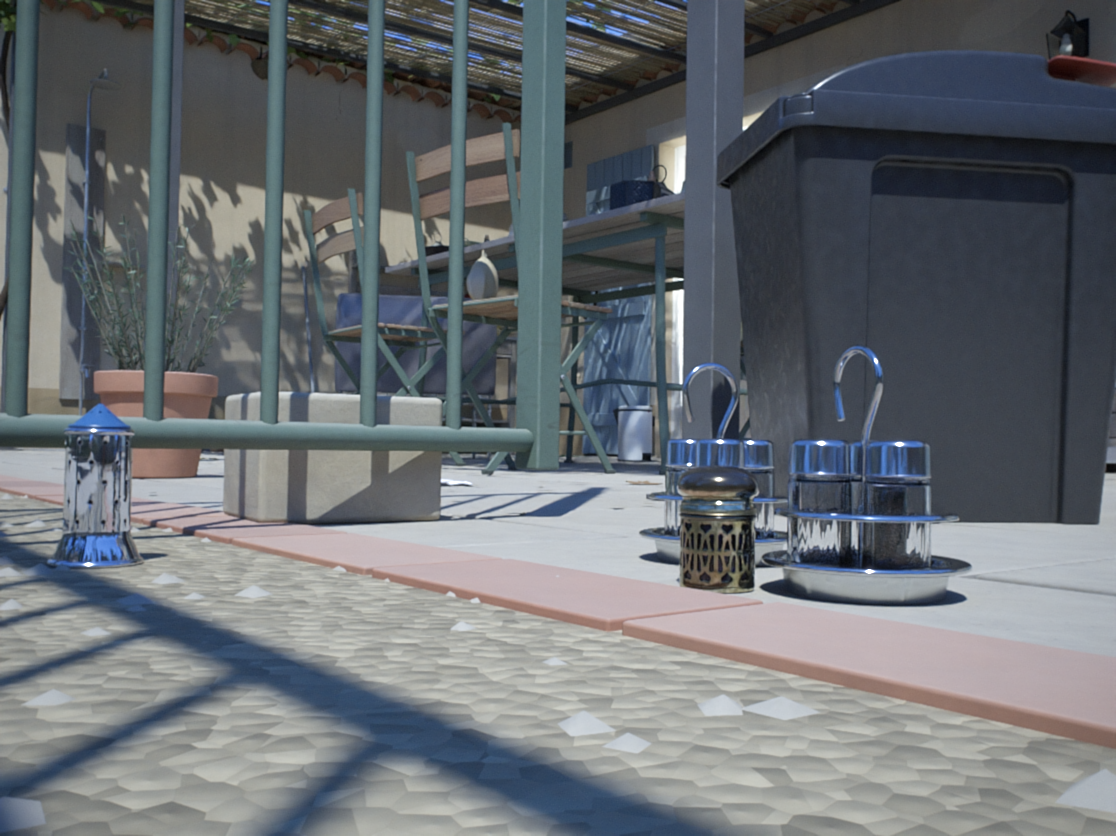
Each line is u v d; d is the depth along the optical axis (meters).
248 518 0.952
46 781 0.239
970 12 5.340
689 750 0.272
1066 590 0.602
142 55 6.521
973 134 1.081
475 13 6.074
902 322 1.107
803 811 0.228
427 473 1.009
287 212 7.105
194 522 0.921
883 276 1.103
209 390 2.041
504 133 2.545
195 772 0.247
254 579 0.591
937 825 0.221
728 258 1.482
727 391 1.477
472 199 2.662
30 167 0.739
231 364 6.853
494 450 1.044
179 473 2.014
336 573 0.624
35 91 0.743
